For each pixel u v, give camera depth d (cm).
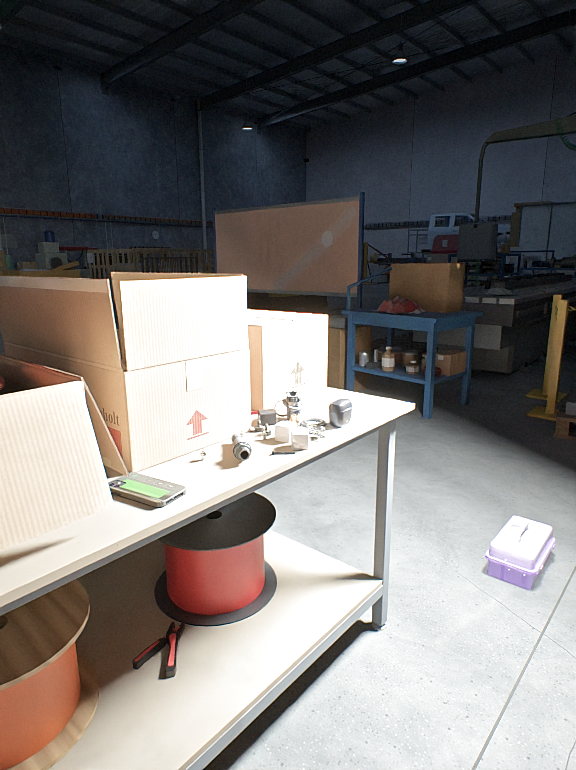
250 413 131.9
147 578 170.0
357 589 163.4
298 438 118.8
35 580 71.8
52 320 116.0
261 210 593.4
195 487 100.4
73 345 112.4
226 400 124.6
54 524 78.0
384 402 158.7
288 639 142.1
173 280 107.2
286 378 154.7
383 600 170.3
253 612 152.5
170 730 114.9
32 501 76.3
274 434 130.5
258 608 154.3
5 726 103.1
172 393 111.6
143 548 187.7
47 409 80.5
